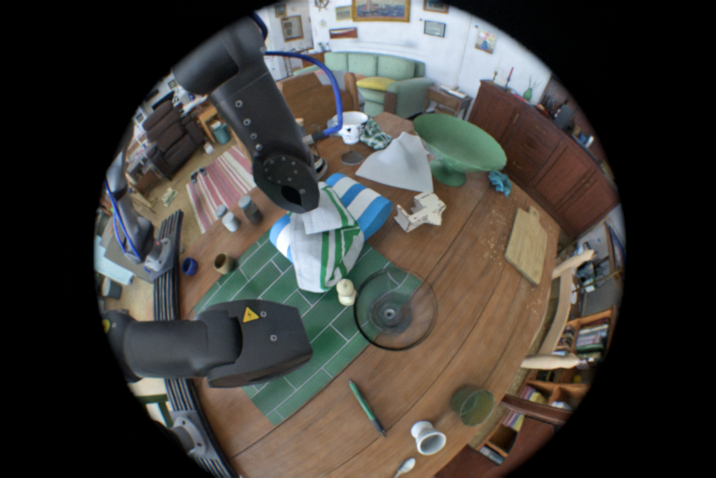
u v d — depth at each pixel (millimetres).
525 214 430
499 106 1051
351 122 444
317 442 237
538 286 353
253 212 403
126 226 192
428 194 404
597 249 812
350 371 303
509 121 1091
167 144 1384
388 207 381
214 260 364
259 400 268
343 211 326
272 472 189
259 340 154
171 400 210
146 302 1034
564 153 835
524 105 851
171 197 1530
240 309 169
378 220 381
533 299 340
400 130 601
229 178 1590
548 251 393
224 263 392
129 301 1014
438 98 1397
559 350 664
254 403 264
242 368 127
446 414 256
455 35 883
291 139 167
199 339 123
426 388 284
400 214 398
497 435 609
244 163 1676
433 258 391
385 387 289
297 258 322
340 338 327
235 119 121
